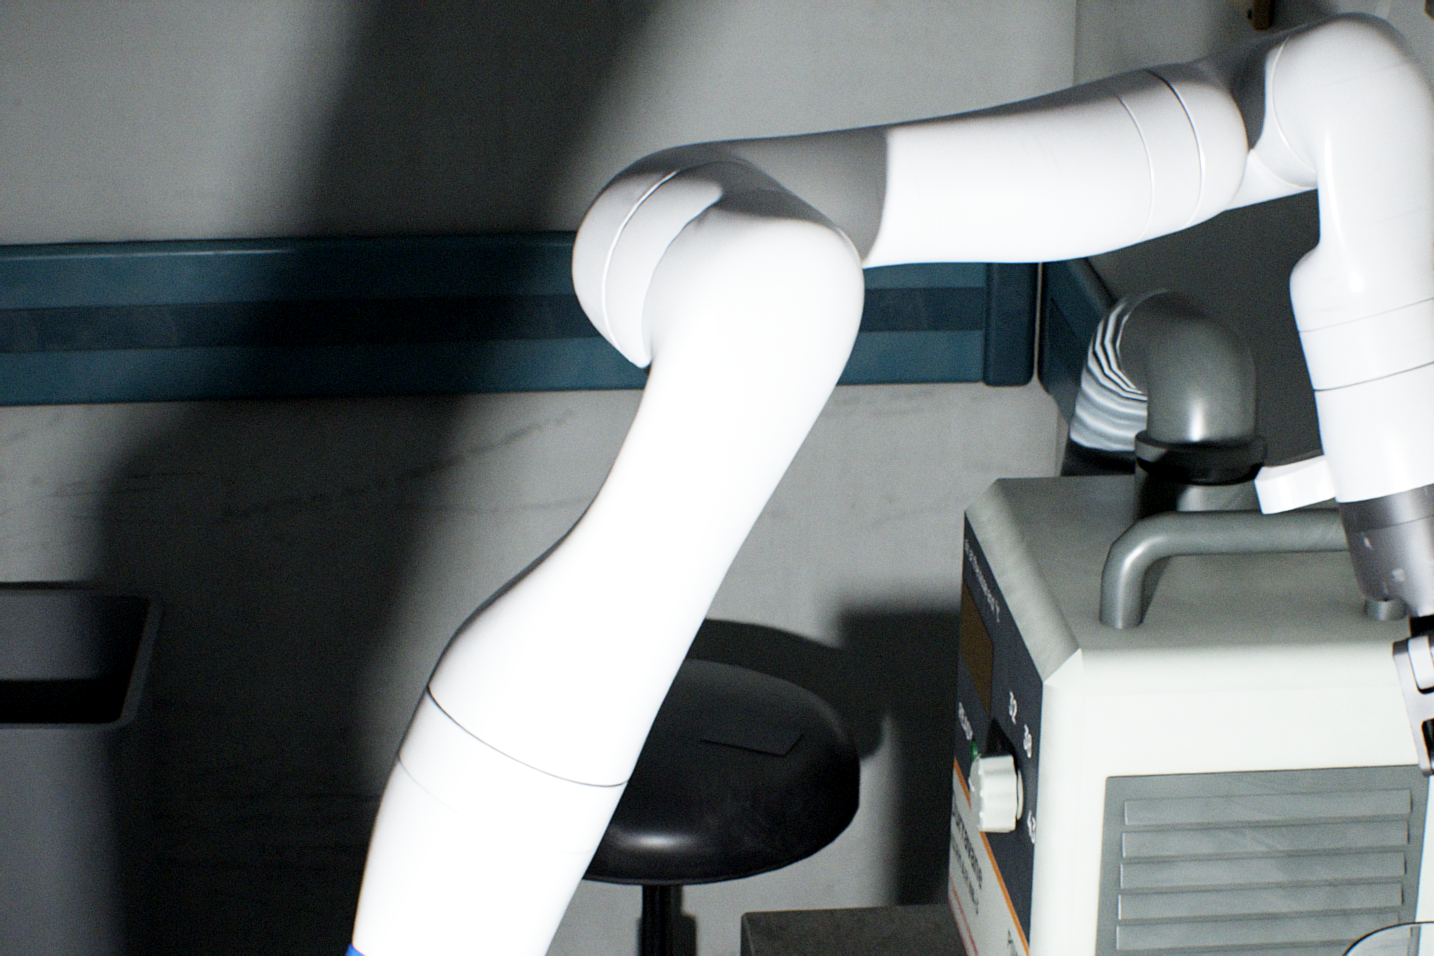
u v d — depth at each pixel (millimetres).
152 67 3275
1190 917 1863
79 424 3391
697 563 1464
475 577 3501
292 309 3352
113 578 3452
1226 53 1629
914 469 3520
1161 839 1842
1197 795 1837
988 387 3499
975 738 2025
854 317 1453
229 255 3328
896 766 3635
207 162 3315
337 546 3471
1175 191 1545
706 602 1485
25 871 3170
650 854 2998
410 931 1489
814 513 3523
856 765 3143
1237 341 1951
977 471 3529
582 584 1451
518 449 3459
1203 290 2915
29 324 3323
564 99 3338
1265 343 2726
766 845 3026
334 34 3287
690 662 3263
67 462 3403
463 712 1474
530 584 1462
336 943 3626
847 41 3353
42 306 3321
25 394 3350
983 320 3450
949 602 3576
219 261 3328
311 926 3615
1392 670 1836
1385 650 1840
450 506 3471
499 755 1469
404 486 3457
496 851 1478
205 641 3488
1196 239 2933
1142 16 3098
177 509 3435
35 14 3241
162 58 3273
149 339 3344
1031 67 3386
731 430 1439
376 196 3349
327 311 3358
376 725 3544
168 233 3334
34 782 3135
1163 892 1856
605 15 3314
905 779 3641
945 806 3658
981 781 1887
